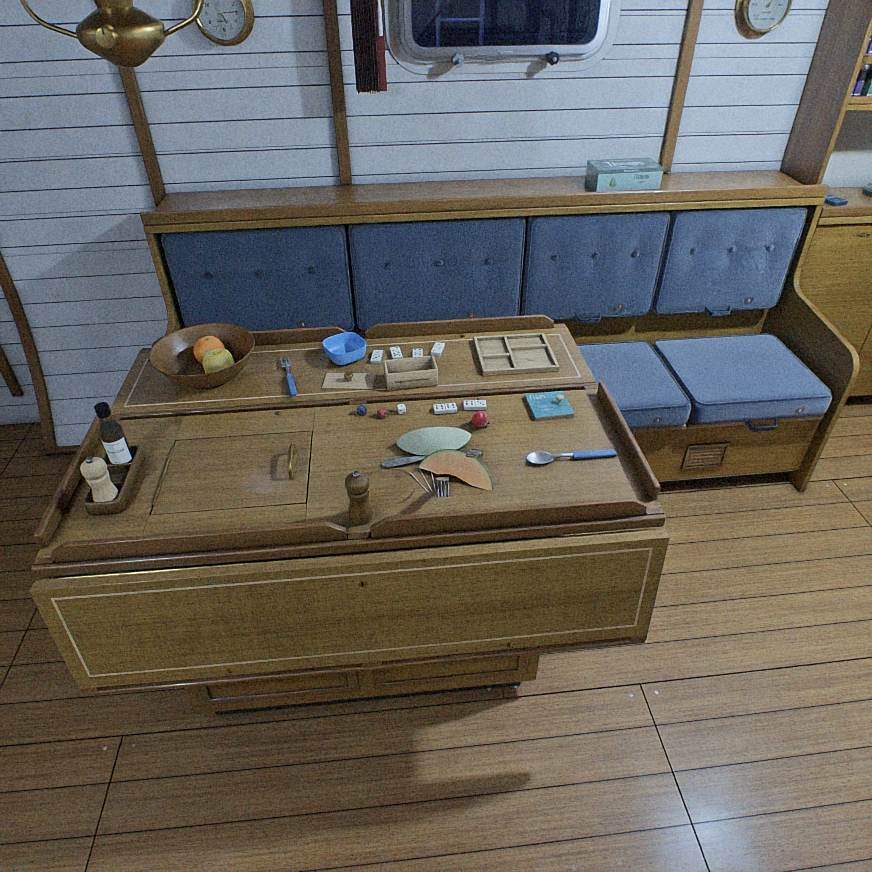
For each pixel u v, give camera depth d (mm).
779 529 2159
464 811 1477
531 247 2087
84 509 1244
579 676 1744
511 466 1335
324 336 1735
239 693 1557
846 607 1909
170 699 1697
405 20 1882
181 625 1201
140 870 1383
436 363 1650
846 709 1659
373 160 2160
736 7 1980
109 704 1686
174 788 1519
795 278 2235
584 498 1259
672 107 2135
